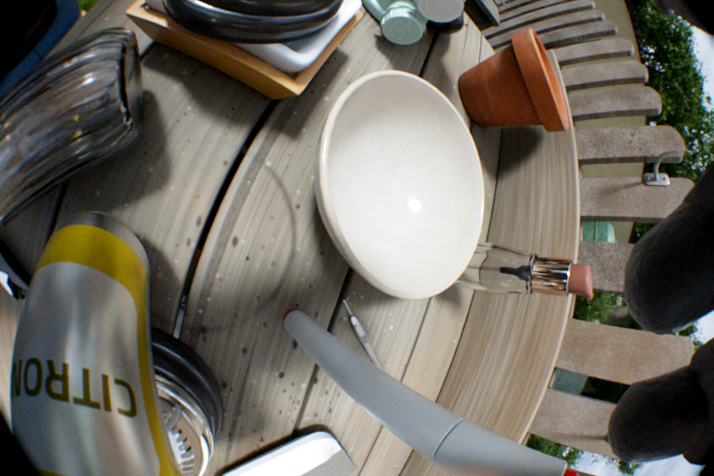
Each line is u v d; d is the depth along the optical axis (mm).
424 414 54
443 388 255
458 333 268
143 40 67
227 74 106
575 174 215
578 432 167
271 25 67
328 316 163
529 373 189
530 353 197
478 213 163
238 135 119
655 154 175
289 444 127
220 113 110
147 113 83
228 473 97
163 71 83
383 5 154
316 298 157
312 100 145
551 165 244
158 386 67
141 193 89
